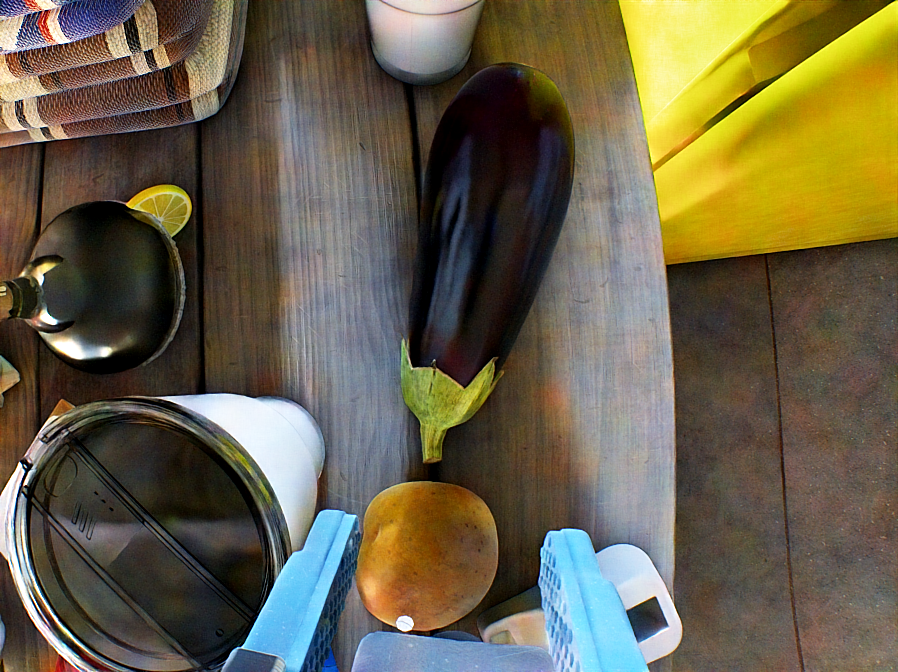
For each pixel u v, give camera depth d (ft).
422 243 0.970
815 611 2.908
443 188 0.897
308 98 1.219
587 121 1.113
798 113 1.083
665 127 1.663
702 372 3.132
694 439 3.111
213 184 1.241
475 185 0.849
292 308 1.193
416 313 0.995
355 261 1.177
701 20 1.409
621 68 1.106
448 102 1.167
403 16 0.908
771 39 1.158
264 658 0.287
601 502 1.057
